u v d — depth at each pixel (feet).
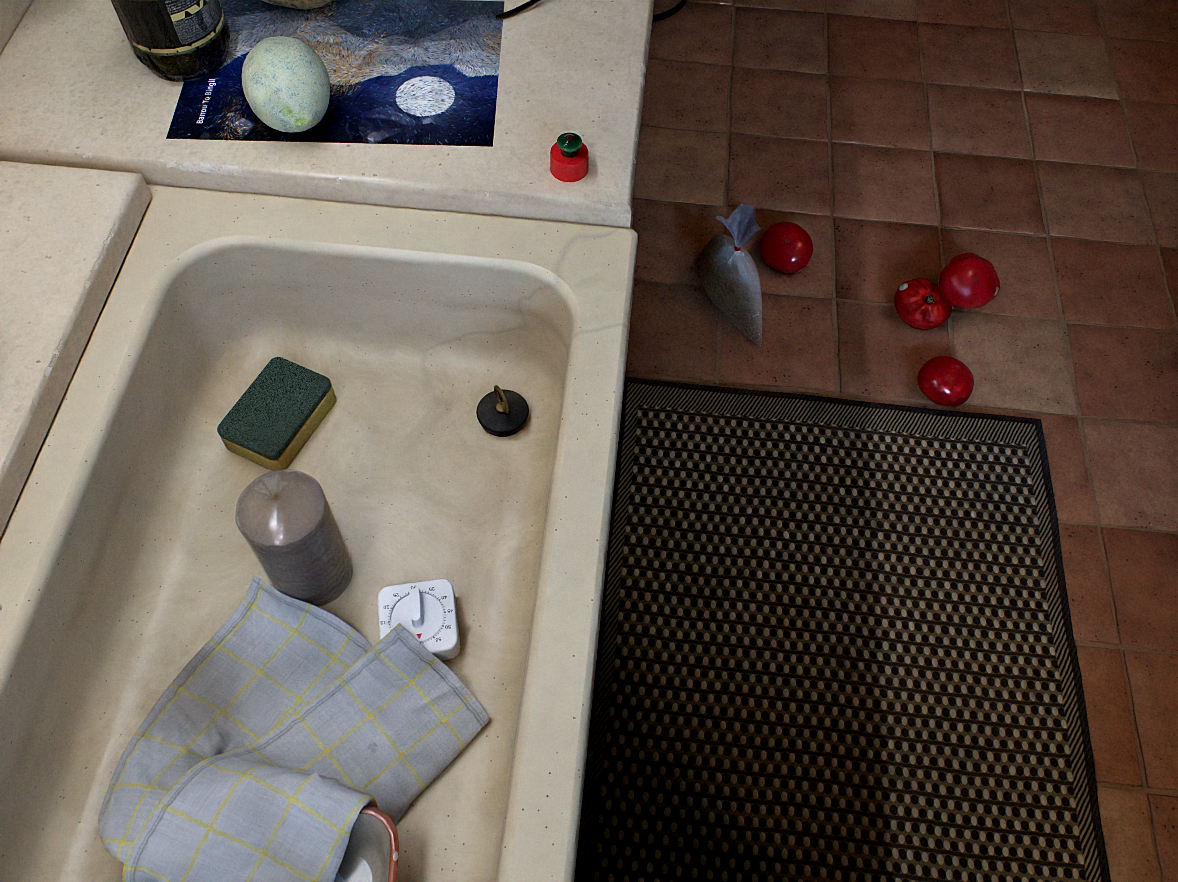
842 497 5.816
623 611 5.425
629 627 5.380
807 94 7.597
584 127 3.106
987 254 6.823
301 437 3.028
